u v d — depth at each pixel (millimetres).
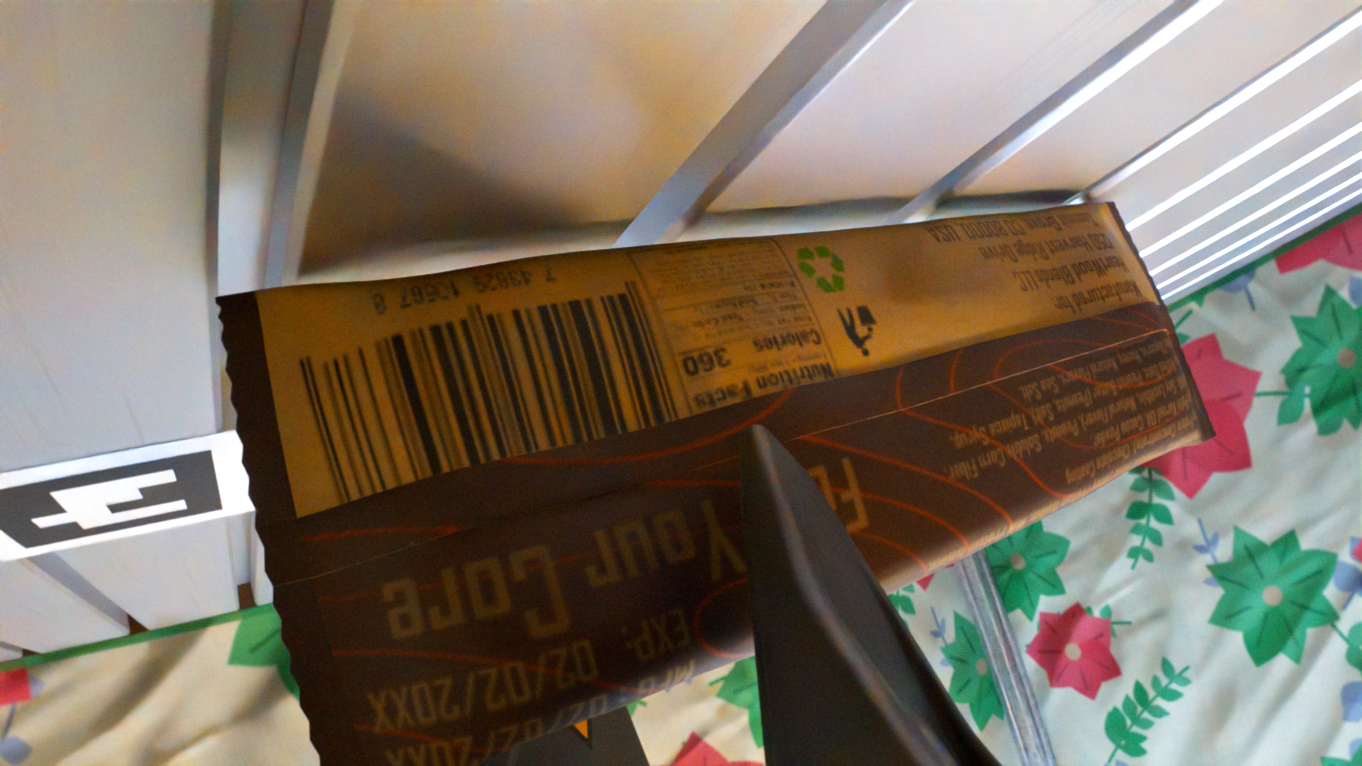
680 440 98
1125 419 136
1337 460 369
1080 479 128
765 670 66
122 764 290
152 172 62
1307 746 388
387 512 83
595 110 80
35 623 223
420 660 79
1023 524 122
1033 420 124
